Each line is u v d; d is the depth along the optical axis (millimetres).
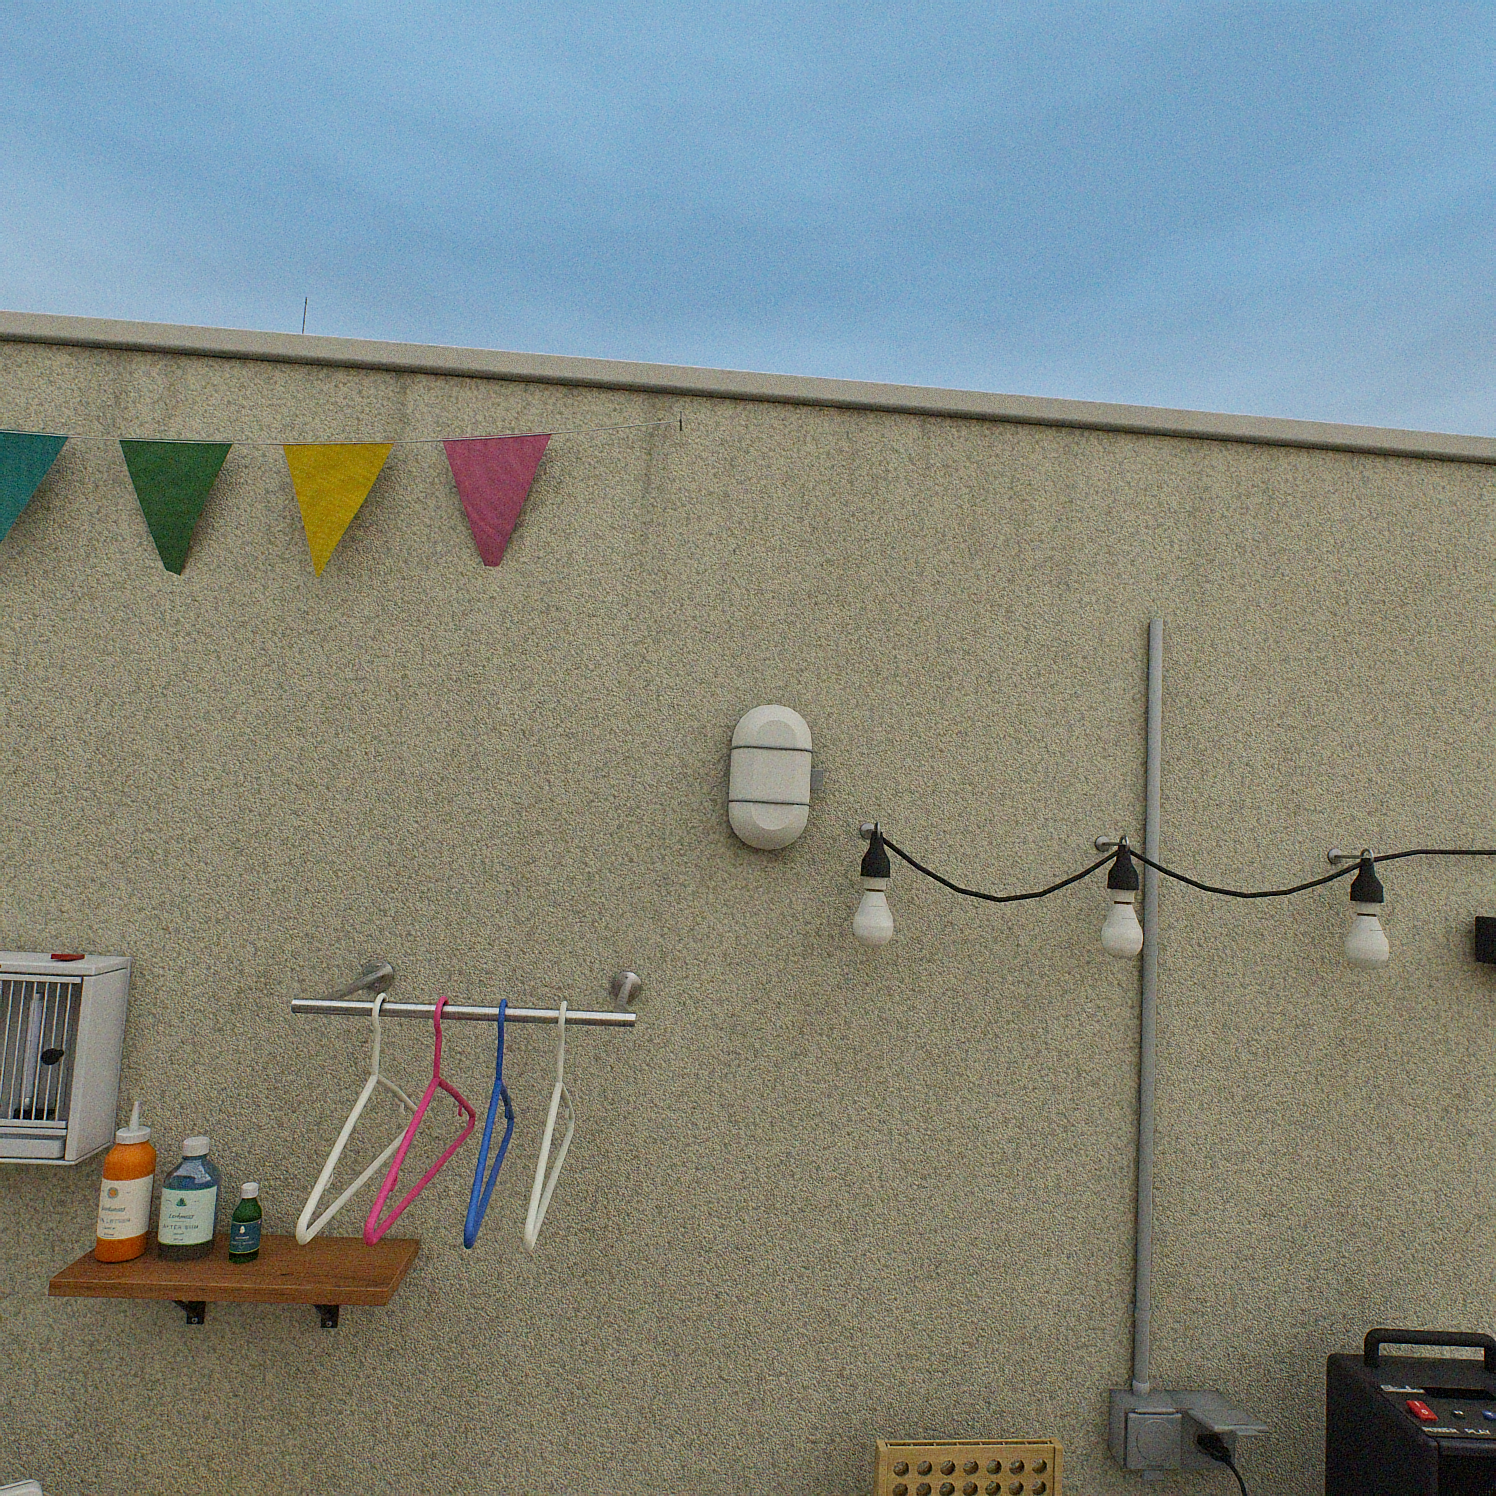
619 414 1550
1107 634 1577
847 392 1559
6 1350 1375
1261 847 1566
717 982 1488
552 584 1520
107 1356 1384
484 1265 1430
